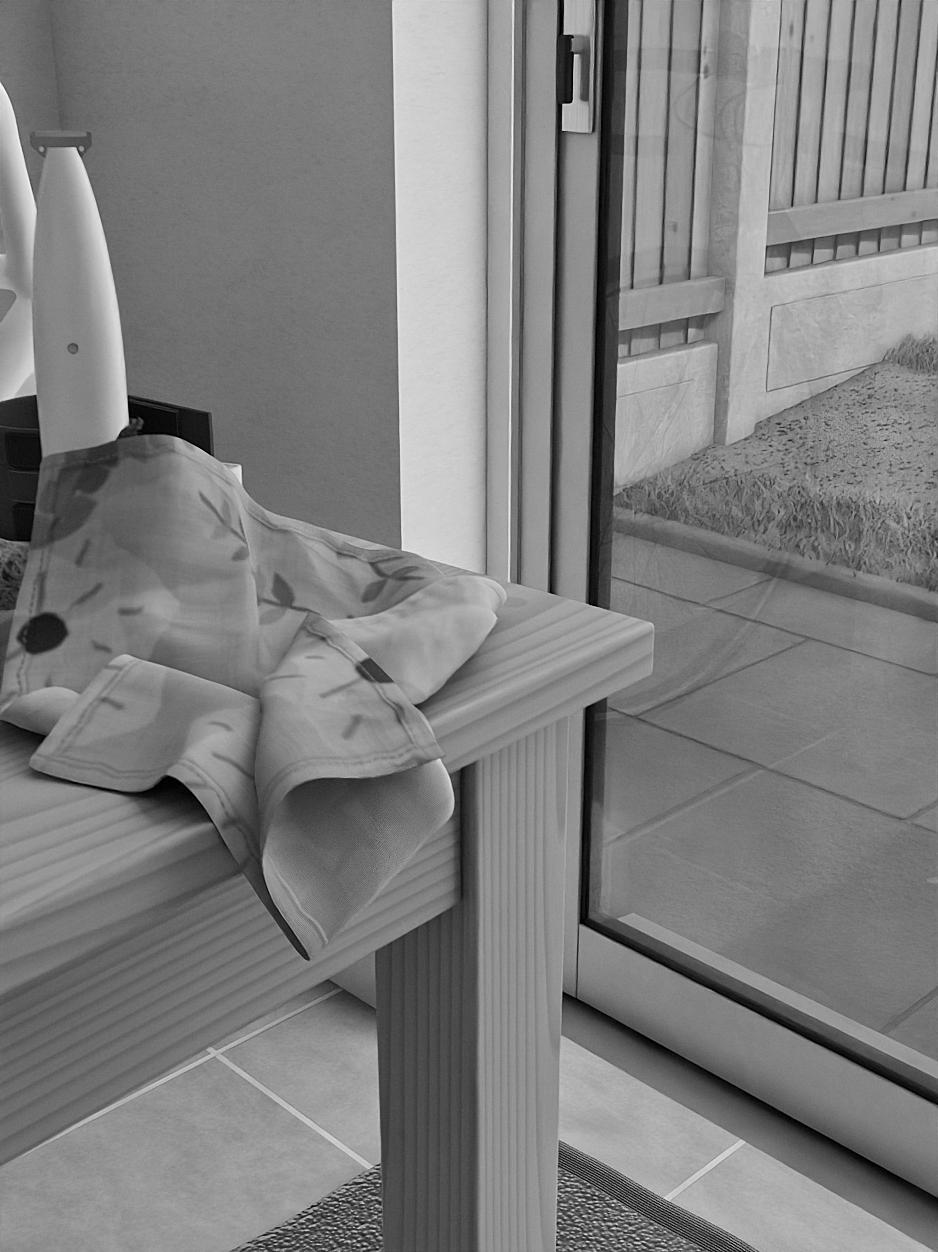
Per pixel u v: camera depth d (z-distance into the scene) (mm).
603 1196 1372
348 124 1366
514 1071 639
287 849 461
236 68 1456
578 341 1410
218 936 503
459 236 1408
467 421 1474
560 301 1414
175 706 492
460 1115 632
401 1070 650
